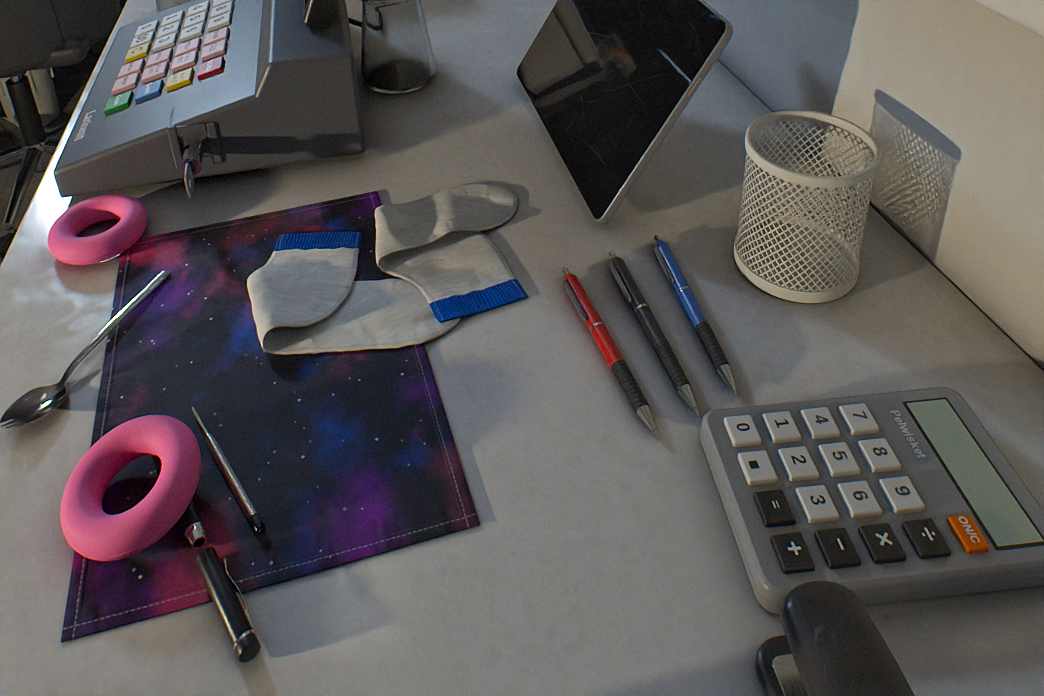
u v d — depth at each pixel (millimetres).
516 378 491
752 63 773
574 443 447
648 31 641
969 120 504
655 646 350
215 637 365
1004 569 352
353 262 590
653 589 373
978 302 514
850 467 399
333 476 436
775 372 480
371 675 347
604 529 401
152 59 802
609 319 529
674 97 579
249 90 683
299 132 692
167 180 688
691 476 424
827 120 553
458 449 448
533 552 393
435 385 488
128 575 391
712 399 467
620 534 398
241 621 360
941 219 540
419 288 561
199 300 566
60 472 448
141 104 727
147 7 1076
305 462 445
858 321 511
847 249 566
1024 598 355
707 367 488
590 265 577
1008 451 421
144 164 678
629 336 515
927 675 331
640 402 458
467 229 609
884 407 432
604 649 351
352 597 378
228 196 680
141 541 389
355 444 453
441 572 387
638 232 605
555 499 417
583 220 622
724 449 417
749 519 382
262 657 356
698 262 572
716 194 640
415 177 688
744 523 380
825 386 469
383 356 511
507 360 504
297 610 374
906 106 562
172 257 610
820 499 385
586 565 385
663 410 462
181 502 402
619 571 381
